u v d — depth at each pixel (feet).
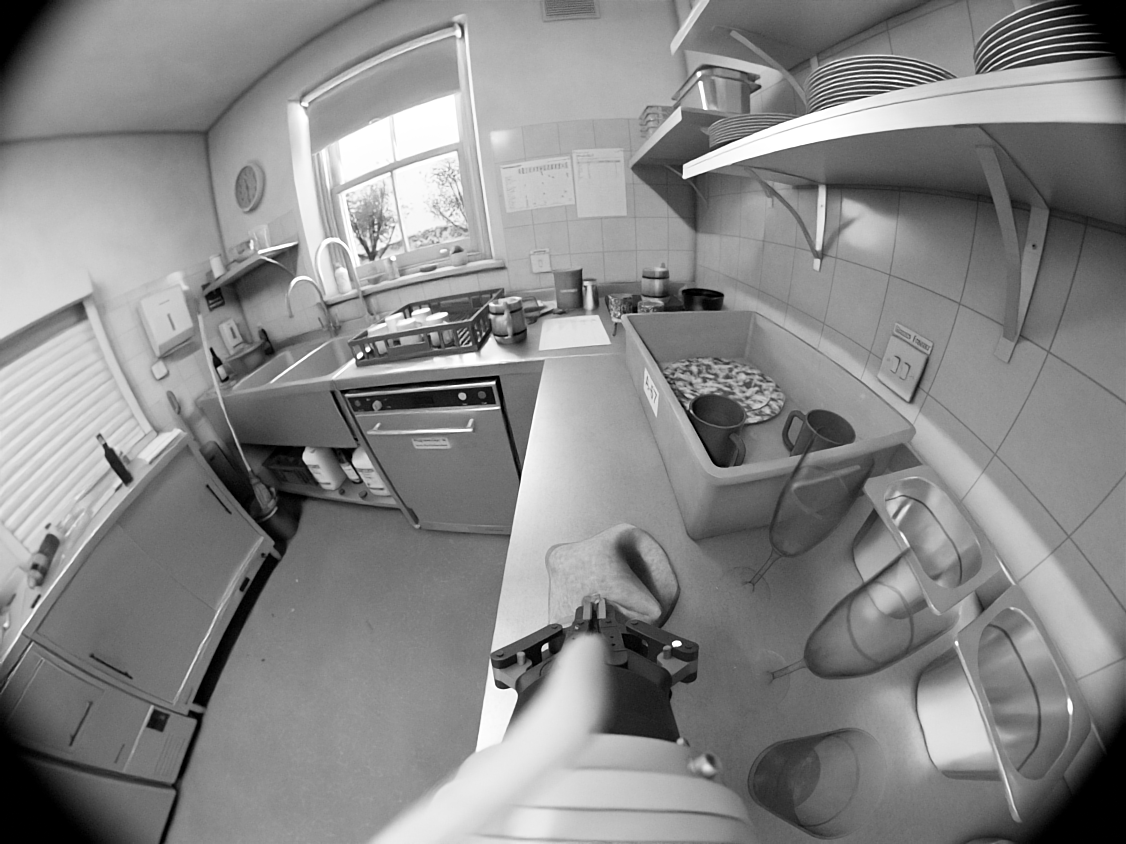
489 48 2.373
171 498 1.827
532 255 4.107
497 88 2.763
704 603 0.827
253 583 3.119
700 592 0.865
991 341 0.416
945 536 0.495
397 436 3.295
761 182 1.371
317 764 1.117
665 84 2.617
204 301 3.395
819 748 0.284
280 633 2.522
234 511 2.935
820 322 1.687
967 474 0.545
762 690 0.519
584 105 2.908
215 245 3.384
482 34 2.220
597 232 3.911
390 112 2.990
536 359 2.680
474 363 2.722
